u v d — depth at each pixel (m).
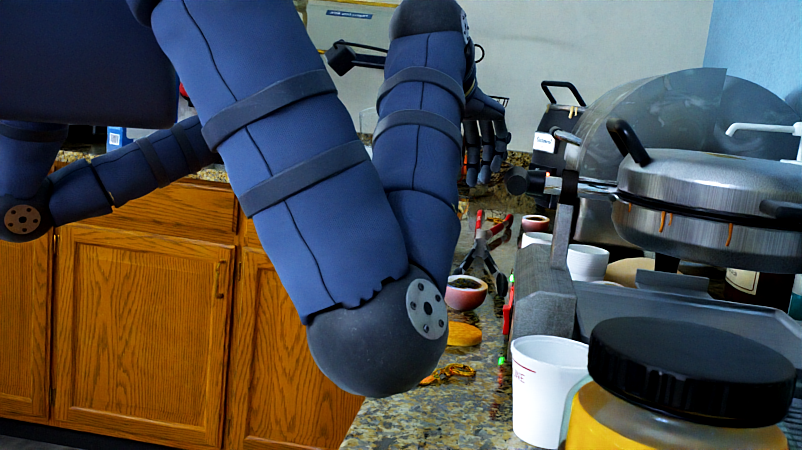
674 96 1.163
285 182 0.451
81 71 0.570
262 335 2.036
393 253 0.470
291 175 0.450
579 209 1.220
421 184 0.545
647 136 1.178
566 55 2.411
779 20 1.688
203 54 0.449
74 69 0.567
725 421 0.275
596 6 2.375
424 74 0.606
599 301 0.879
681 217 0.699
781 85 1.619
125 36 0.573
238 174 0.465
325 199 0.454
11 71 0.547
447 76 0.615
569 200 0.788
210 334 2.054
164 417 2.117
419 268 0.500
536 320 0.700
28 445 2.257
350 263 0.457
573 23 2.393
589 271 1.051
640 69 2.388
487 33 2.434
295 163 0.451
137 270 2.049
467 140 0.882
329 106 0.469
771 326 0.853
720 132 1.170
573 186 0.781
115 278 2.062
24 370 2.152
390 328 0.457
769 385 0.275
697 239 0.691
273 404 2.058
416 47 0.627
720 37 2.187
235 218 1.993
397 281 0.471
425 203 0.531
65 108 0.583
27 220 0.926
